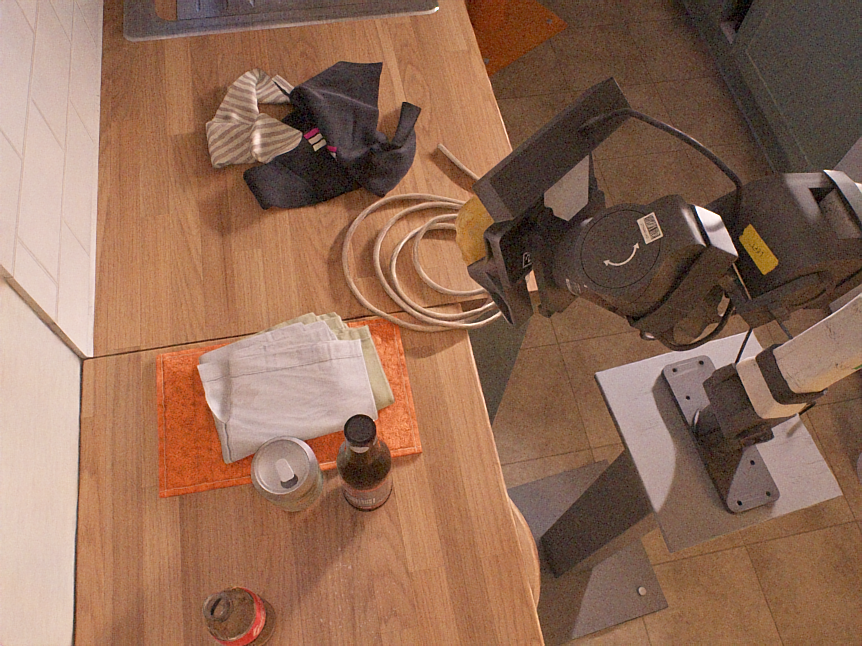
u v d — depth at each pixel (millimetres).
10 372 670
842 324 639
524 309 553
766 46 2110
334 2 1182
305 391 827
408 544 773
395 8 1174
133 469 795
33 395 712
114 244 932
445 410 848
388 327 892
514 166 434
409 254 950
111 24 1124
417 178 1011
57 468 742
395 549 770
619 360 1910
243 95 1046
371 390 839
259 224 959
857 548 1706
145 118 1036
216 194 979
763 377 716
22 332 709
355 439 616
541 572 1628
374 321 895
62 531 730
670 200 395
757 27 2125
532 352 1907
